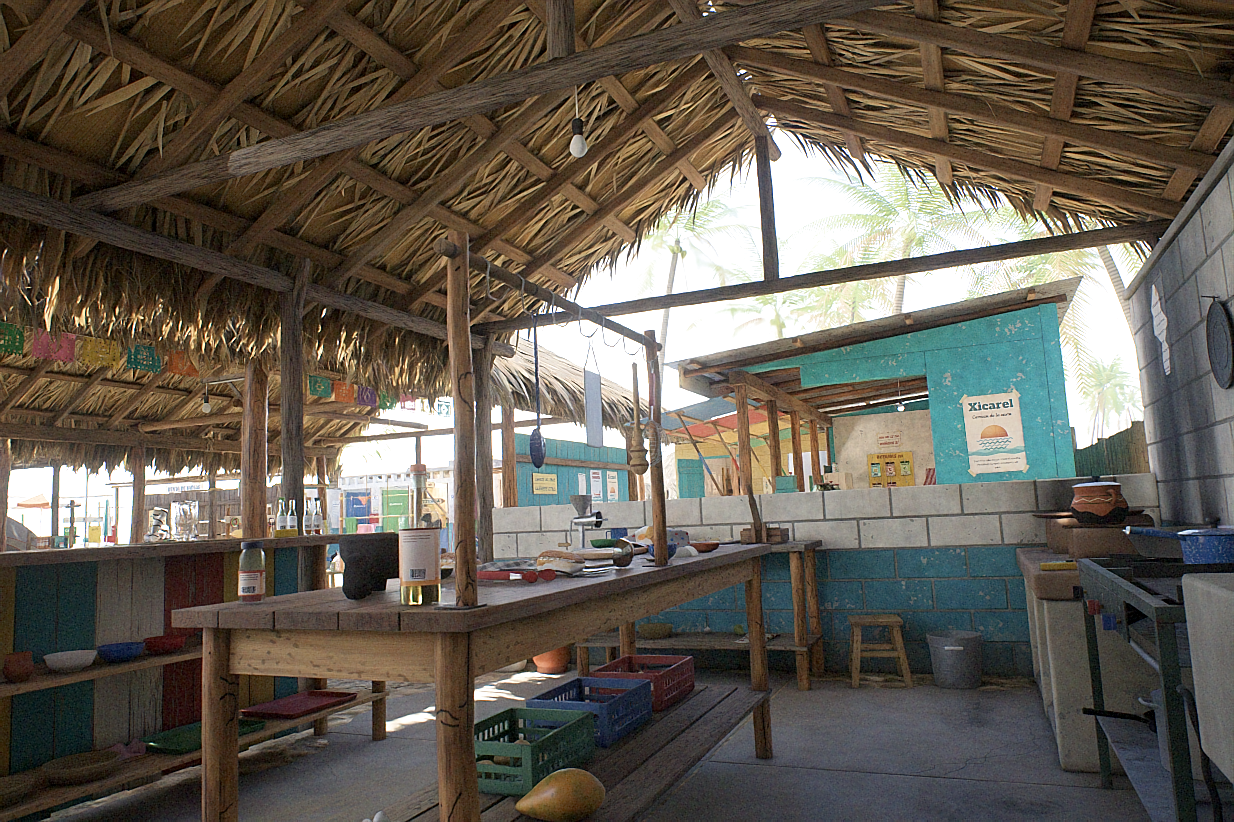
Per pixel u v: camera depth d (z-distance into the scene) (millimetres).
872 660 5032
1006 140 4715
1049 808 2705
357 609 1579
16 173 3405
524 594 1732
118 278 4023
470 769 1485
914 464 11121
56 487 16167
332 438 15302
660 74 4948
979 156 4839
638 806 2147
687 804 2917
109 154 3604
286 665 1669
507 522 6114
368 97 4002
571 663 5811
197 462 13410
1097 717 2865
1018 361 6450
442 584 2121
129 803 3181
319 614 1576
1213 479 3431
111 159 3593
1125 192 4521
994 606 4798
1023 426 6391
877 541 5088
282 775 3471
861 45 4322
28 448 10684
